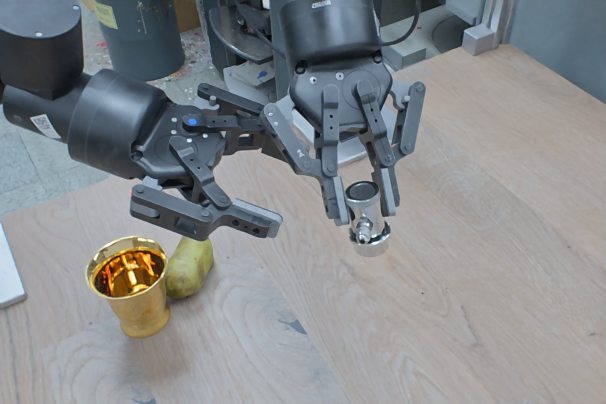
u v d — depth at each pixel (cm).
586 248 87.1
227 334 79.3
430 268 85.4
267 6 226.8
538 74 114.8
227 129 50.9
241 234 90.6
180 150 47.5
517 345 77.2
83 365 77.2
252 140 53.2
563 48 122.6
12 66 44.3
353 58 50.1
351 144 101.7
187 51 281.3
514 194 94.5
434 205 93.4
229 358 77.0
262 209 47.0
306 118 50.9
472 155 100.7
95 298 83.8
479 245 87.9
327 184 49.7
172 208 44.9
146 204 45.1
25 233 92.2
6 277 85.3
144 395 74.2
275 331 79.3
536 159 99.5
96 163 48.4
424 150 101.9
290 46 49.5
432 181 96.9
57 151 237.1
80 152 47.8
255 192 96.4
